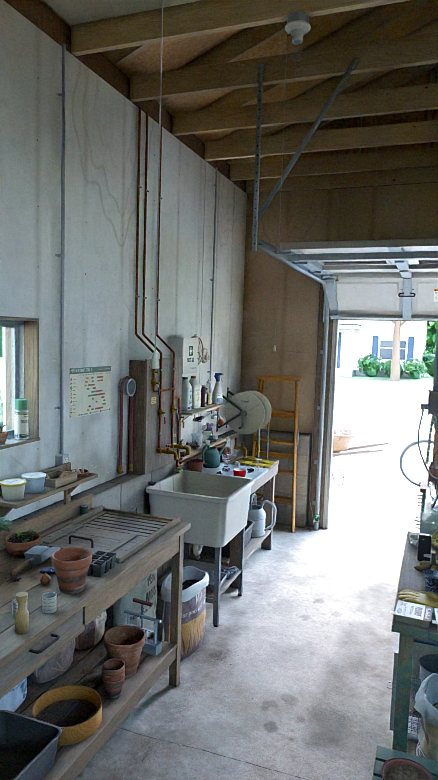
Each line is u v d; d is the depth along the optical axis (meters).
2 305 2.631
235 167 5.226
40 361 2.909
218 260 5.127
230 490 4.147
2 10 2.515
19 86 2.643
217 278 5.132
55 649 2.010
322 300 5.523
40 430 2.944
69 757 2.185
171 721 2.768
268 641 3.531
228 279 5.399
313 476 5.692
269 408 5.411
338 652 3.432
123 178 3.540
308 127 5.361
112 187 3.431
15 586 2.191
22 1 2.645
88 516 3.037
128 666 2.682
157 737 2.654
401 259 3.821
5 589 2.163
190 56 3.926
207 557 4.369
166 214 4.117
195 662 3.277
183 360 4.284
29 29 2.681
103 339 3.445
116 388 3.622
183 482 4.260
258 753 2.573
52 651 1.994
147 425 3.752
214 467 4.644
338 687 3.084
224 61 3.900
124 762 2.492
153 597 3.491
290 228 5.614
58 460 3.069
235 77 3.303
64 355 3.094
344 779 2.436
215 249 5.043
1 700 2.345
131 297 3.726
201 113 4.028
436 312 5.146
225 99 4.544
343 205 5.421
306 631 3.668
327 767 2.501
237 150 4.583
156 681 3.085
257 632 3.636
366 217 5.356
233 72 3.305
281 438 5.714
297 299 5.646
